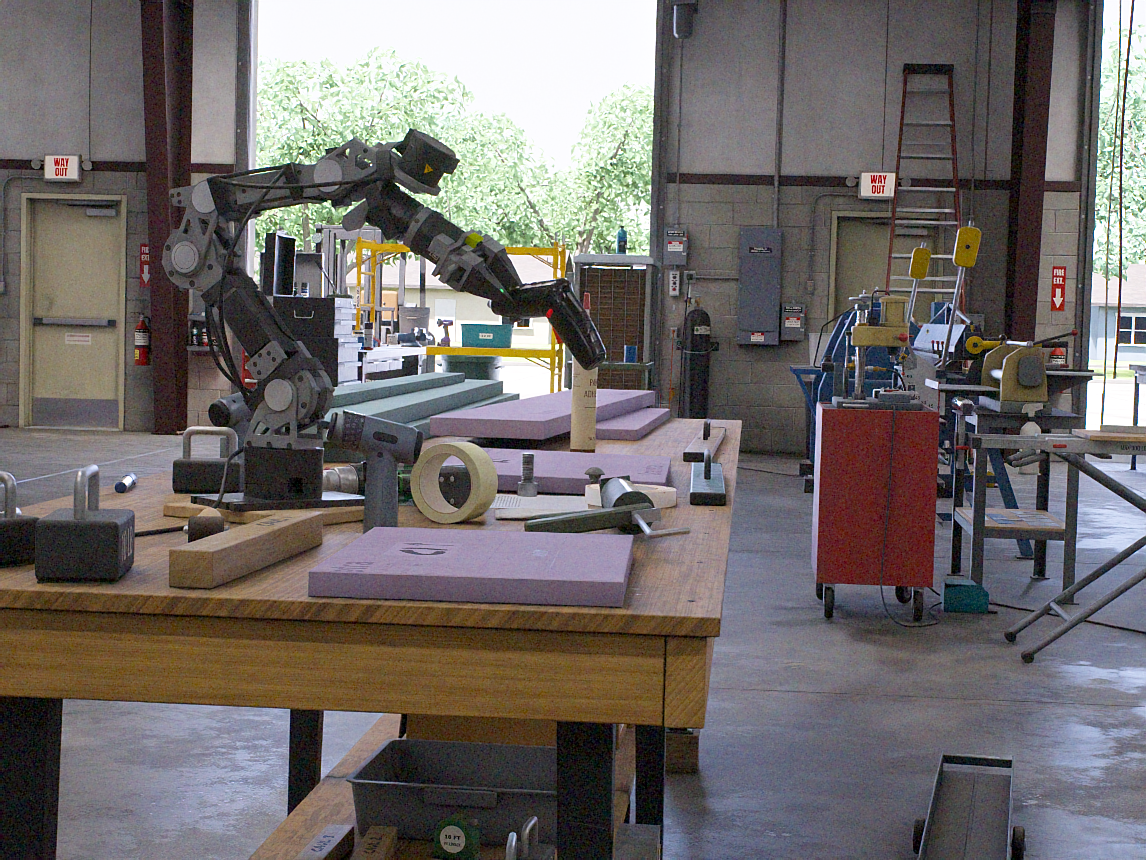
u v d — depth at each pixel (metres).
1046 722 5.910
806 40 17.754
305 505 2.558
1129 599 8.676
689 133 17.896
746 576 9.103
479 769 3.604
